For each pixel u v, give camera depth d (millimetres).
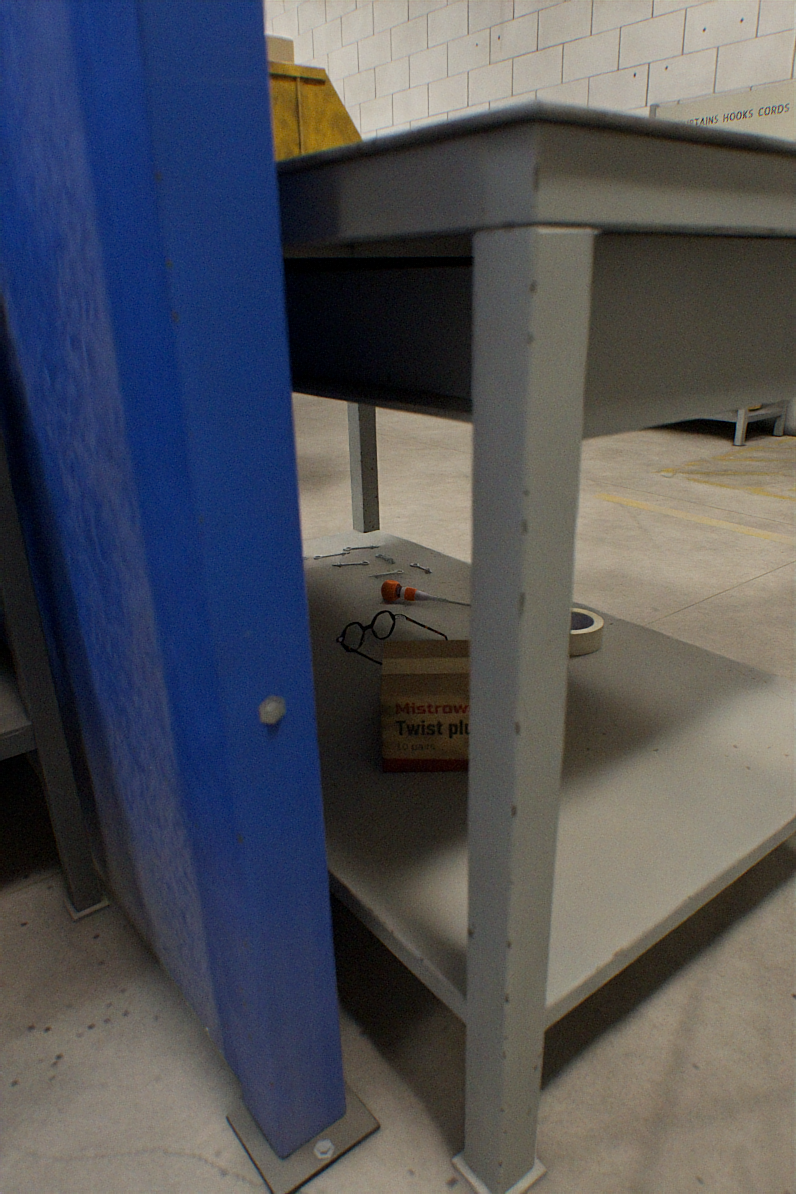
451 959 737
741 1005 939
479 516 517
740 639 1872
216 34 445
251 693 592
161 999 968
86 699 965
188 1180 768
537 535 496
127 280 518
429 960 736
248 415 526
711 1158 774
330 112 849
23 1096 851
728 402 658
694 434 4200
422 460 3751
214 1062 887
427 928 773
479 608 540
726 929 1050
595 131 430
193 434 507
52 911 1108
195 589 559
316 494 3211
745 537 2578
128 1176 772
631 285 545
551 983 709
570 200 433
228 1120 817
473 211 454
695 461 3608
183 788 739
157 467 558
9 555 906
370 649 1355
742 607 2048
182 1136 809
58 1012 952
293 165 563
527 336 447
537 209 421
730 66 3860
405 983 983
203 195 467
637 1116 817
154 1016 945
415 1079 863
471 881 634
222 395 511
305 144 842
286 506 564
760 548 2474
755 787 969
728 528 2670
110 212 537
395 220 508
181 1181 767
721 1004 941
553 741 571
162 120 441
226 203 476
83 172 558
